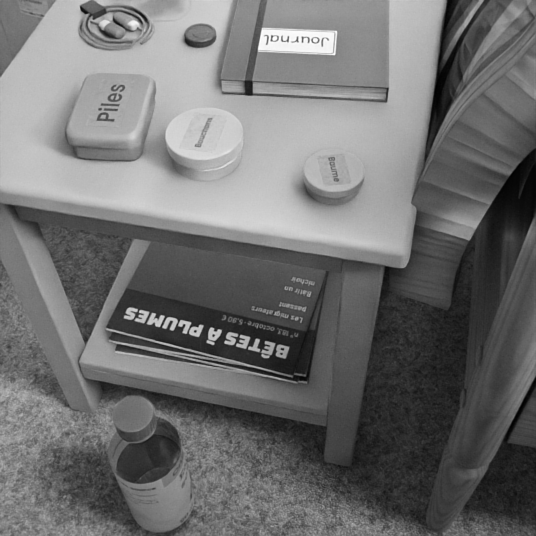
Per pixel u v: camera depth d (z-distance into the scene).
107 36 0.639
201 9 0.661
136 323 0.762
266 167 0.535
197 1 0.669
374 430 0.815
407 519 0.753
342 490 0.774
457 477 0.626
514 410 0.533
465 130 0.459
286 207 0.510
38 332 0.714
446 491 0.659
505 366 0.487
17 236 0.597
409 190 0.517
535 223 0.402
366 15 0.625
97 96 0.547
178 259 0.814
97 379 0.777
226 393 0.735
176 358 0.751
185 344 0.745
